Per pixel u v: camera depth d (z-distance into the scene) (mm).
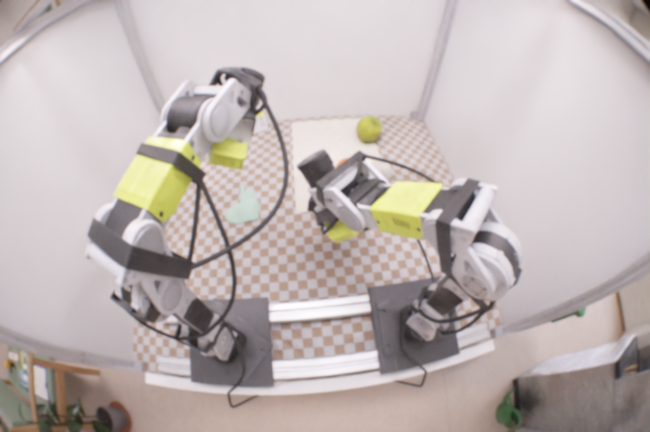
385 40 654
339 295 615
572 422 480
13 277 175
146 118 671
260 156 837
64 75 255
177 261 230
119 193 194
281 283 629
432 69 727
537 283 432
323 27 608
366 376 522
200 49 602
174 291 240
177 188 218
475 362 1190
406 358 496
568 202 327
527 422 820
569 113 271
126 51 467
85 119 375
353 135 886
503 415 923
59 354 240
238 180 787
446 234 226
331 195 358
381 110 932
